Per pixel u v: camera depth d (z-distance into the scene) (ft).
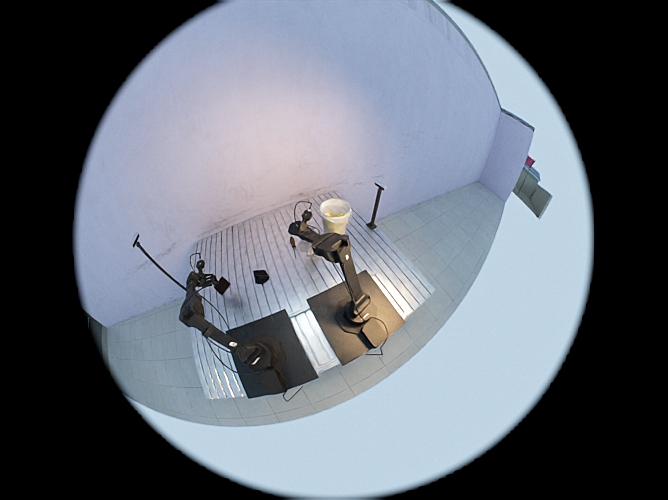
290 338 1.953
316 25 0.998
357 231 3.652
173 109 1.085
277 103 2.464
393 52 1.990
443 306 4.683
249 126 2.548
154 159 1.452
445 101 3.981
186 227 3.108
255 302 2.389
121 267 1.516
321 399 2.793
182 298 4.408
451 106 4.293
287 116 2.820
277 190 4.148
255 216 4.001
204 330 0.955
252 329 1.979
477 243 6.919
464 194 11.321
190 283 1.376
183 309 0.919
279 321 2.126
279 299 2.469
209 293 2.374
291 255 3.125
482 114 5.528
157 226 2.383
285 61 1.693
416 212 8.641
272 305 2.383
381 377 3.245
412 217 8.286
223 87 1.520
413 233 7.390
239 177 3.279
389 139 4.640
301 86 2.366
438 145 6.034
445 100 3.934
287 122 2.935
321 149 3.911
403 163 5.854
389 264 2.989
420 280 2.709
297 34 1.136
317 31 1.177
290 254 3.145
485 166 13.499
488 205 10.595
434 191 9.250
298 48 1.499
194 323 0.882
